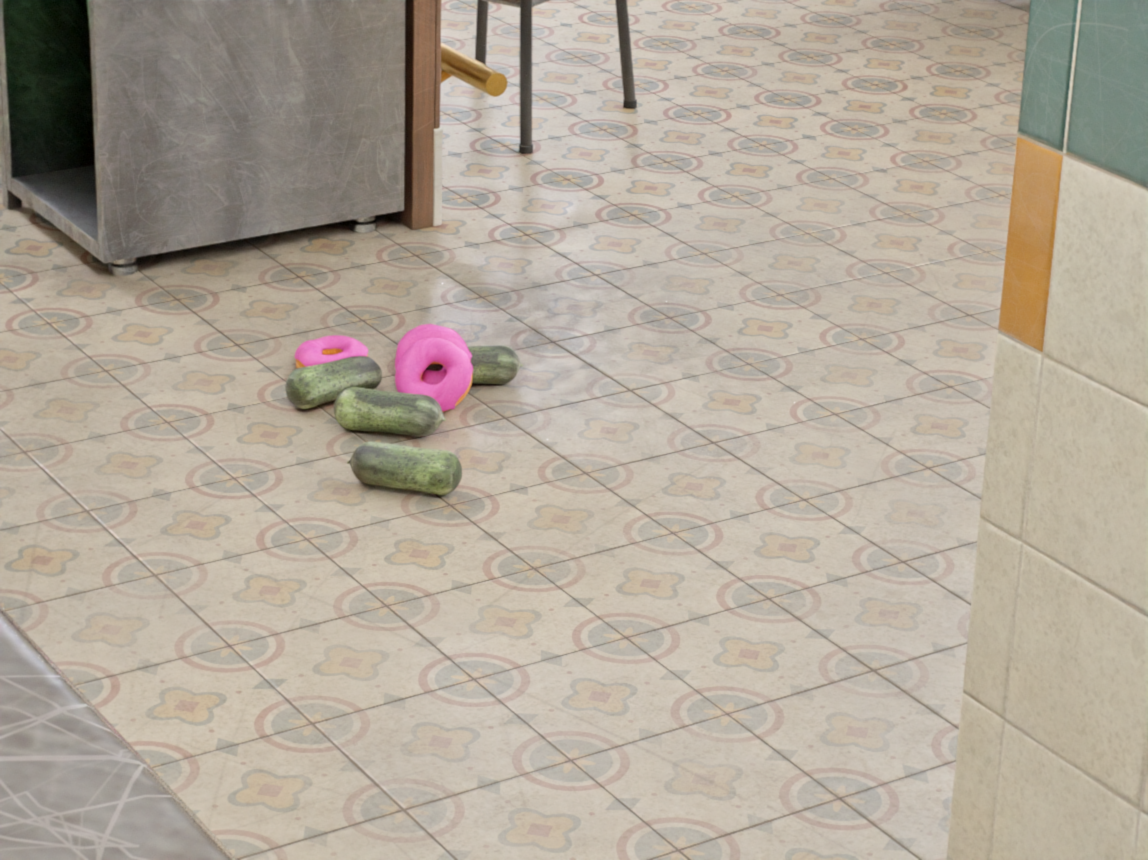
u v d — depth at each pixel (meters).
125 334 3.987
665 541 3.427
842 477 3.613
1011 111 5.092
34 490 3.506
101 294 4.126
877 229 4.487
